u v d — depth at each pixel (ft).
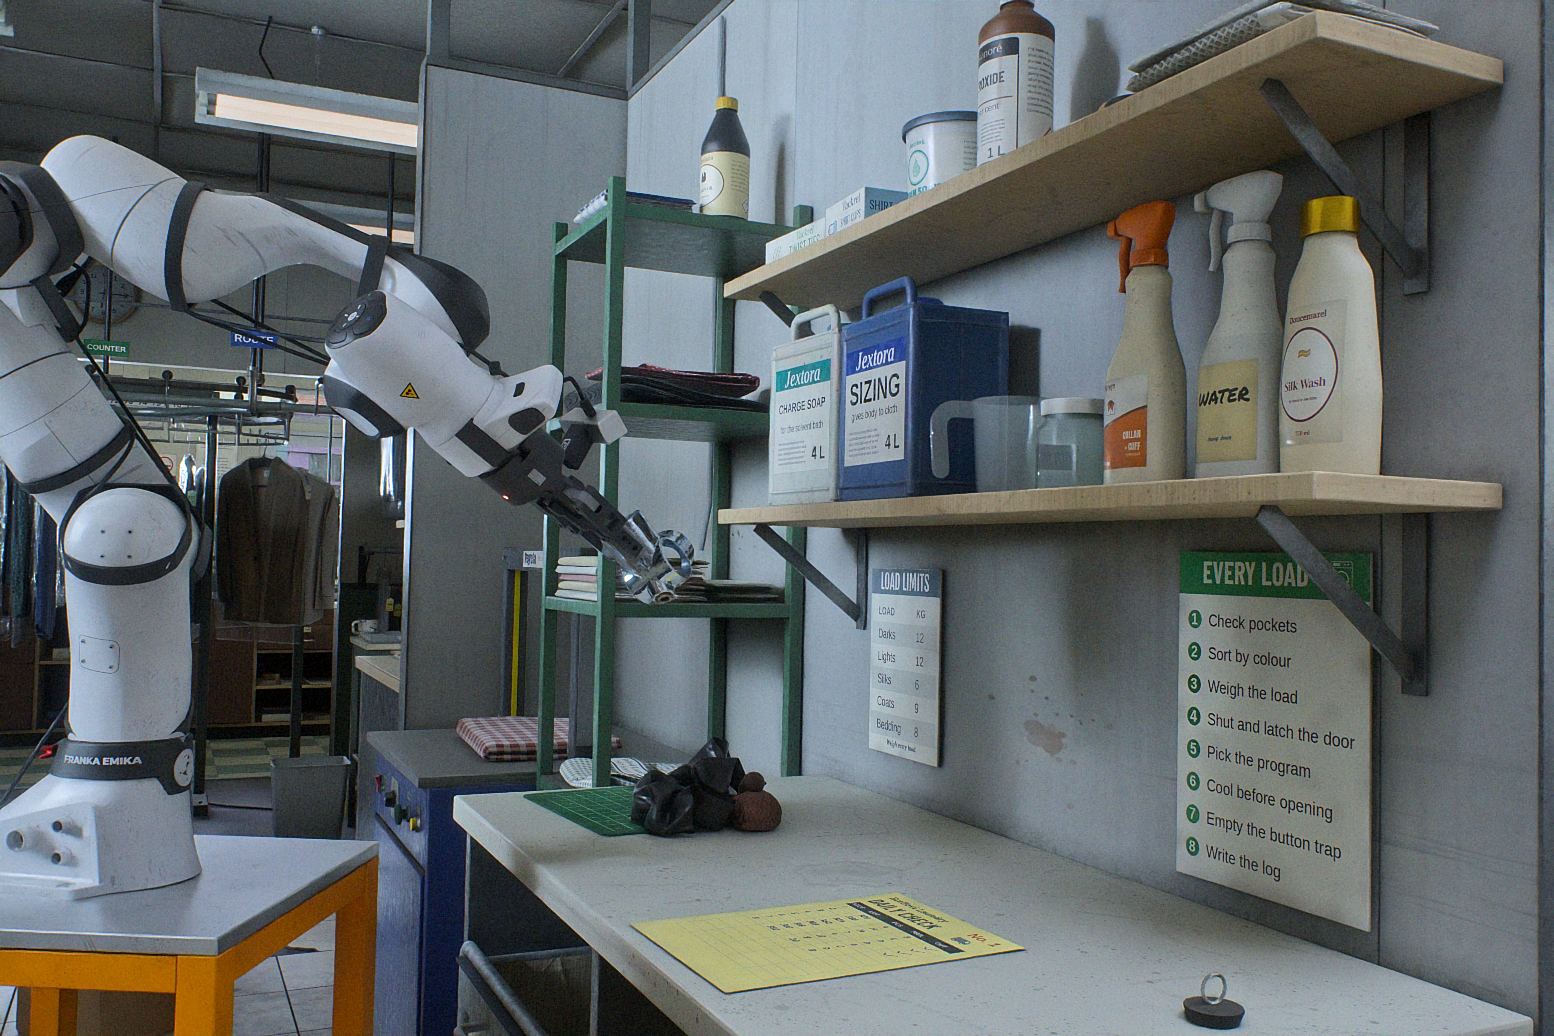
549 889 4.568
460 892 7.556
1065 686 5.122
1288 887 4.039
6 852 4.134
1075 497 4.001
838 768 6.785
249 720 26.650
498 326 9.844
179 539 4.092
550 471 4.014
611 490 6.732
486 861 6.041
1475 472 3.557
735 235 7.159
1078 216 4.911
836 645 6.852
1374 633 3.614
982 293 5.739
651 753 8.570
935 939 3.887
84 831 4.075
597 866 4.729
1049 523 5.250
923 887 4.530
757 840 5.228
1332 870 3.891
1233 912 4.291
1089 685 4.991
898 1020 3.208
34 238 3.955
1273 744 4.113
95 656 4.119
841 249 5.514
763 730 7.632
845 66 6.990
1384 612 3.804
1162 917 4.210
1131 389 4.144
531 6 12.483
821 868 4.776
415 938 7.626
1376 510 3.624
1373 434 3.422
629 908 4.174
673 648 9.001
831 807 5.964
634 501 9.848
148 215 3.897
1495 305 3.521
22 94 15.117
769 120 7.859
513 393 3.912
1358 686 3.830
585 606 6.943
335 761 17.873
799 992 3.399
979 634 5.668
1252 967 3.701
